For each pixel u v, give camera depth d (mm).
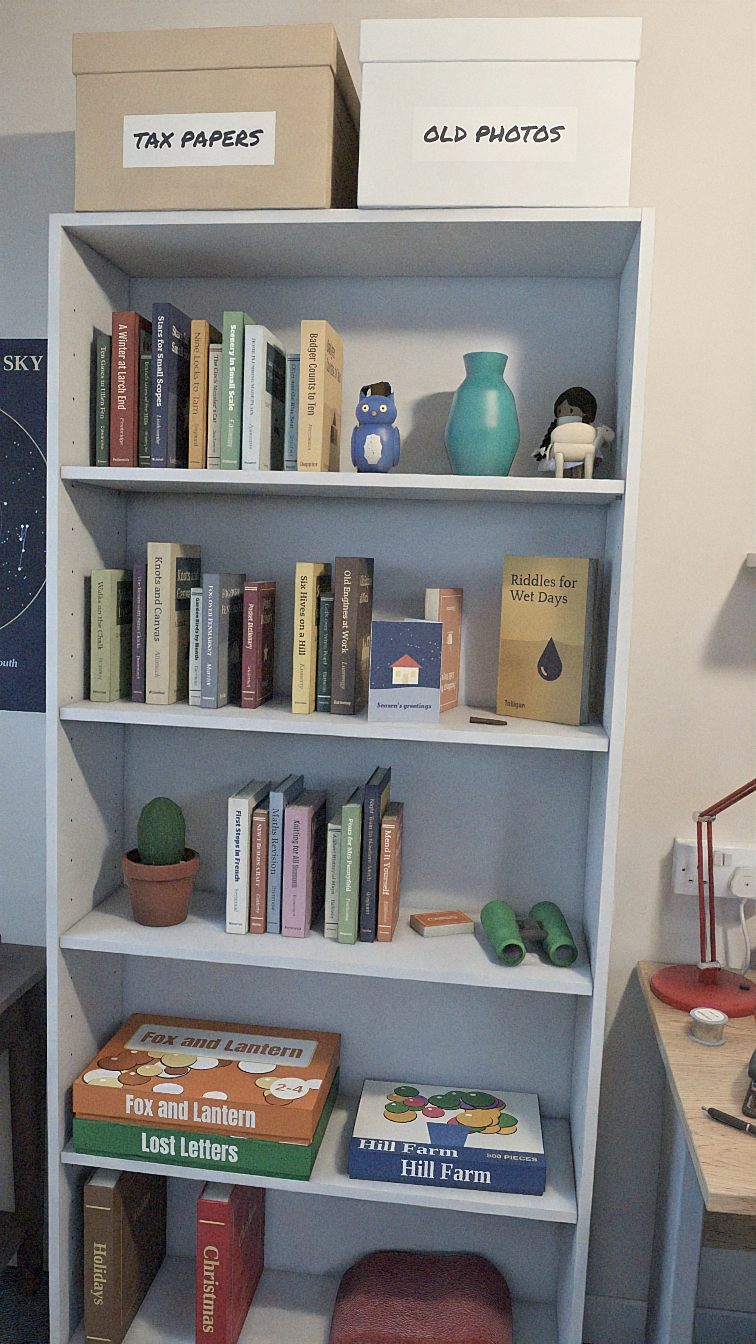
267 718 1500
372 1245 1842
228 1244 1600
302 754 1764
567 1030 1752
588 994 1469
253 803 1617
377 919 1633
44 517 1811
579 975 1495
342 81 1445
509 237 1435
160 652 1586
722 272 1620
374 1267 1765
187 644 1671
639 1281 1813
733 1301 1793
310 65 1373
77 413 1542
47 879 1558
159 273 1686
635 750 1717
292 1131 1552
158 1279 1834
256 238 1482
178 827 1632
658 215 1624
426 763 1736
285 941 1588
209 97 1398
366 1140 1590
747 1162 1146
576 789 1707
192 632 1587
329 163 1407
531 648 1574
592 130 1340
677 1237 1473
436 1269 1762
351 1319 1653
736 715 1688
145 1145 1587
